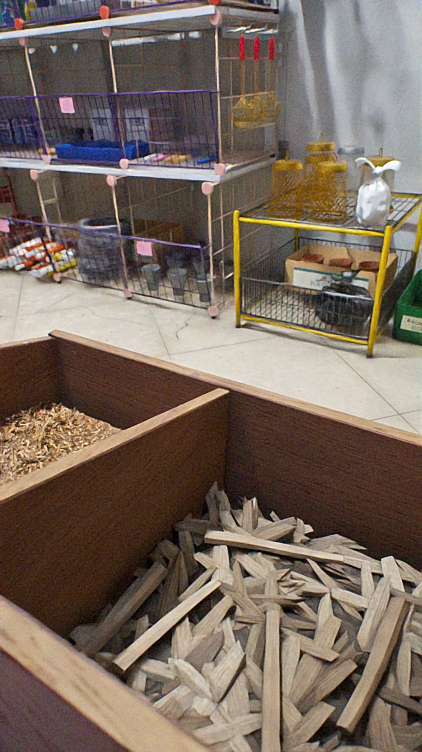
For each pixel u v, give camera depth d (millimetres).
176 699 338
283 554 460
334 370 1233
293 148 1585
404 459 453
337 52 1390
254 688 346
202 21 1305
